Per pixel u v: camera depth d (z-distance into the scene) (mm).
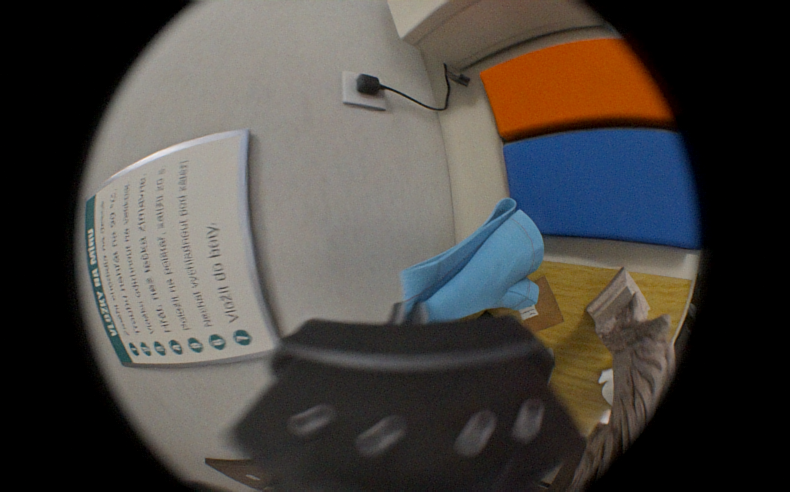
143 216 77
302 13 129
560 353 192
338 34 195
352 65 230
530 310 254
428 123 339
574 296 181
